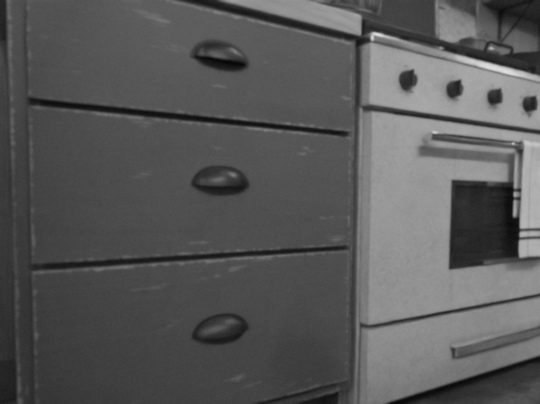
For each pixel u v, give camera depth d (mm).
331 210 1062
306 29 1021
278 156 980
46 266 774
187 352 896
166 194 857
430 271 1214
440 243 1229
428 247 1205
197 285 899
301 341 1037
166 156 853
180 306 883
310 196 1029
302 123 1008
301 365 1041
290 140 994
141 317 845
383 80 1094
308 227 1031
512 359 1434
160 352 867
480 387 1399
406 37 1176
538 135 1444
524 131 1469
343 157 1072
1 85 1198
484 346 1316
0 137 1203
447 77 1211
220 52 873
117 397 830
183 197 875
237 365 955
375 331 1121
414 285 1184
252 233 957
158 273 857
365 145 1099
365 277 1110
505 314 1402
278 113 974
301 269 1027
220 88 902
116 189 810
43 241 754
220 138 908
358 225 1121
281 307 1004
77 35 764
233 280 940
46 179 751
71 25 759
